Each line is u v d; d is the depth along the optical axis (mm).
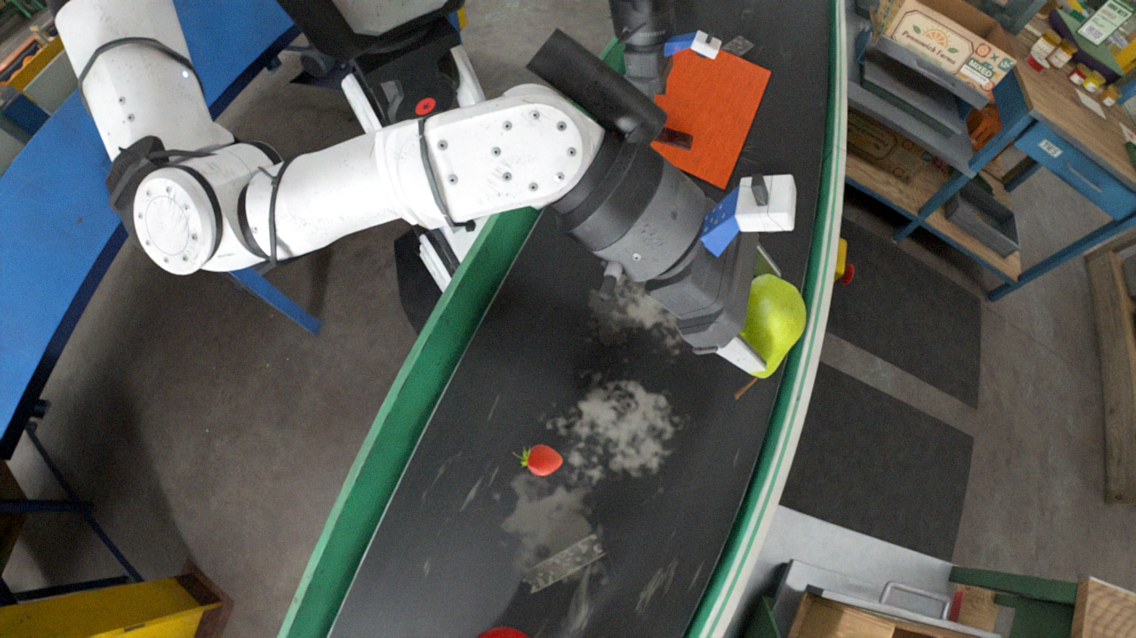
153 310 1473
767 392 555
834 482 1238
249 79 1455
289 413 1333
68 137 445
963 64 892
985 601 871
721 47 809
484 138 229
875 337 1411
